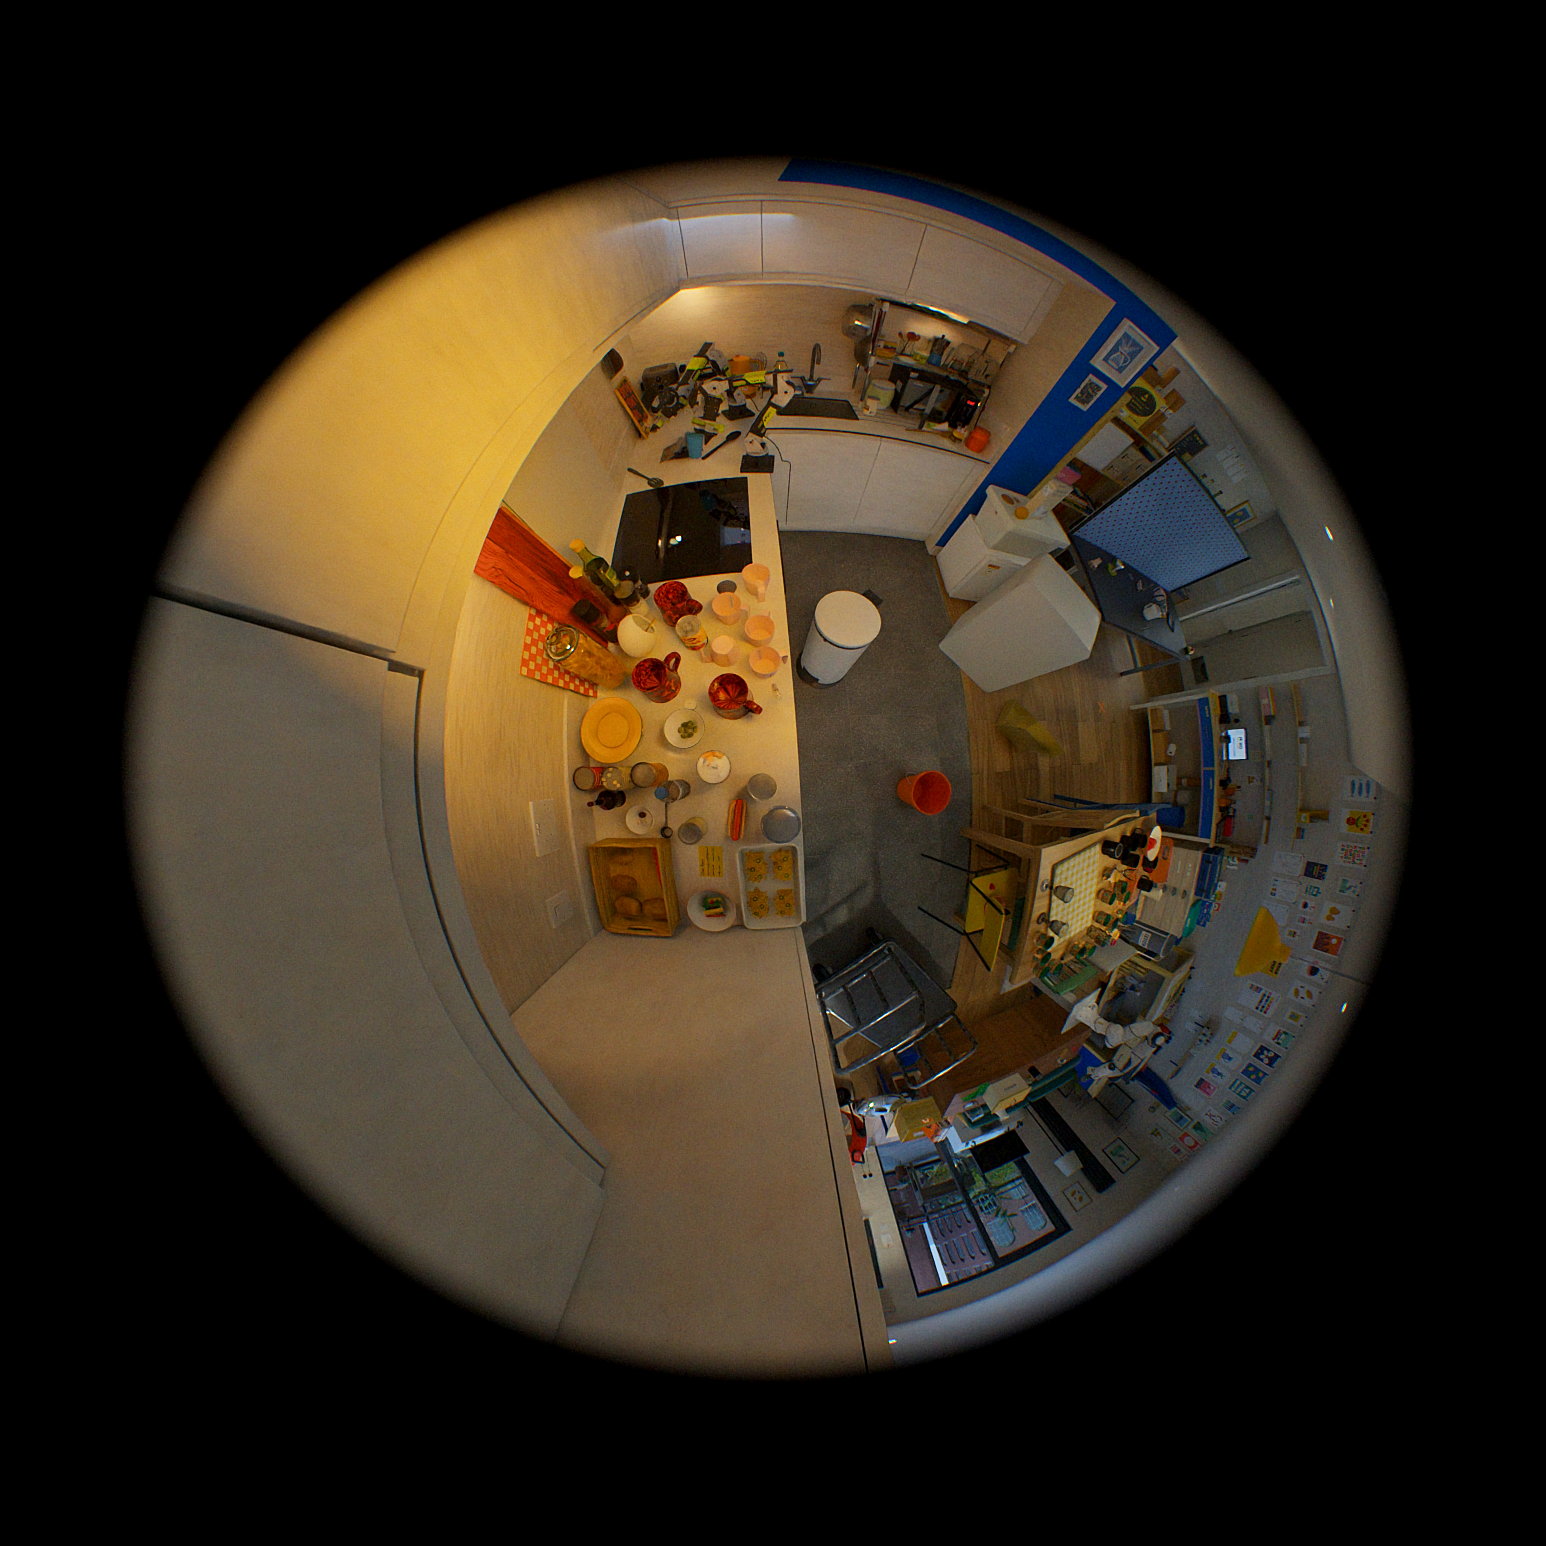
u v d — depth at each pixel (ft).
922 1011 2.875
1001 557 3.940
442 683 0.436
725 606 2.661
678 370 2.125
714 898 2.621
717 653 2.462
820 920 5.668
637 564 2.700
